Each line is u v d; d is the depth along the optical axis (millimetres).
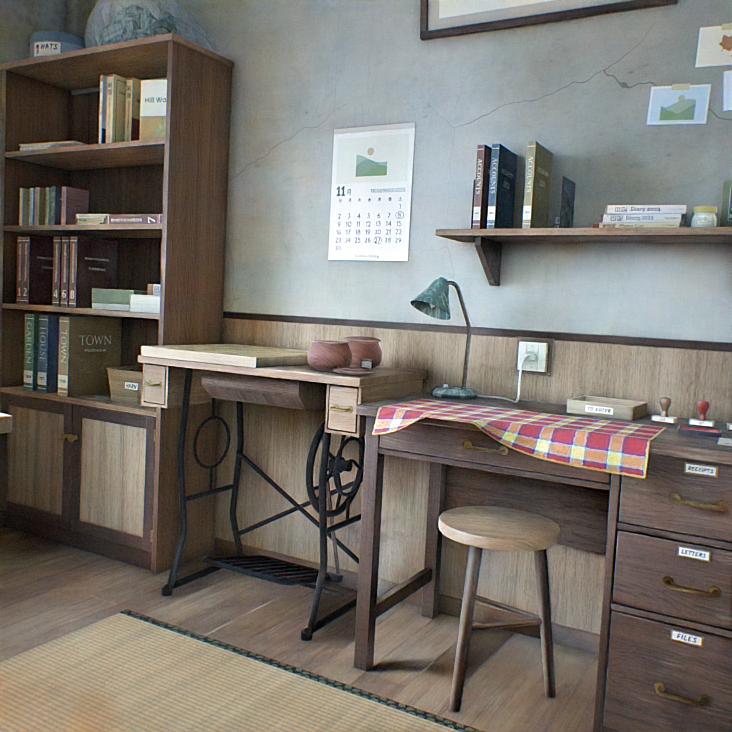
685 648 1586
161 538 2605
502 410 1953
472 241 2272
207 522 2805
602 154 2098
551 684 1890
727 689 1548
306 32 2571
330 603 2423
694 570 1572
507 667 2047
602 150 2098
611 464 1602
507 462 1767
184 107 2538
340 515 2568
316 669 1981
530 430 1695
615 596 1654
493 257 2199
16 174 2969
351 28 2483
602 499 2104
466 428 1786
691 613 1578
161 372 2385
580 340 2142
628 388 2083
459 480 2317
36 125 3027
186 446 2676
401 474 2445
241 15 2707
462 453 1823
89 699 1771
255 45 2680
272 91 2651
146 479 2599
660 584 1606
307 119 2582
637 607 1632
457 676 1803
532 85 2190
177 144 2524
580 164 2129
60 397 2808
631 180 2063
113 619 2212
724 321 1960
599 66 2094
